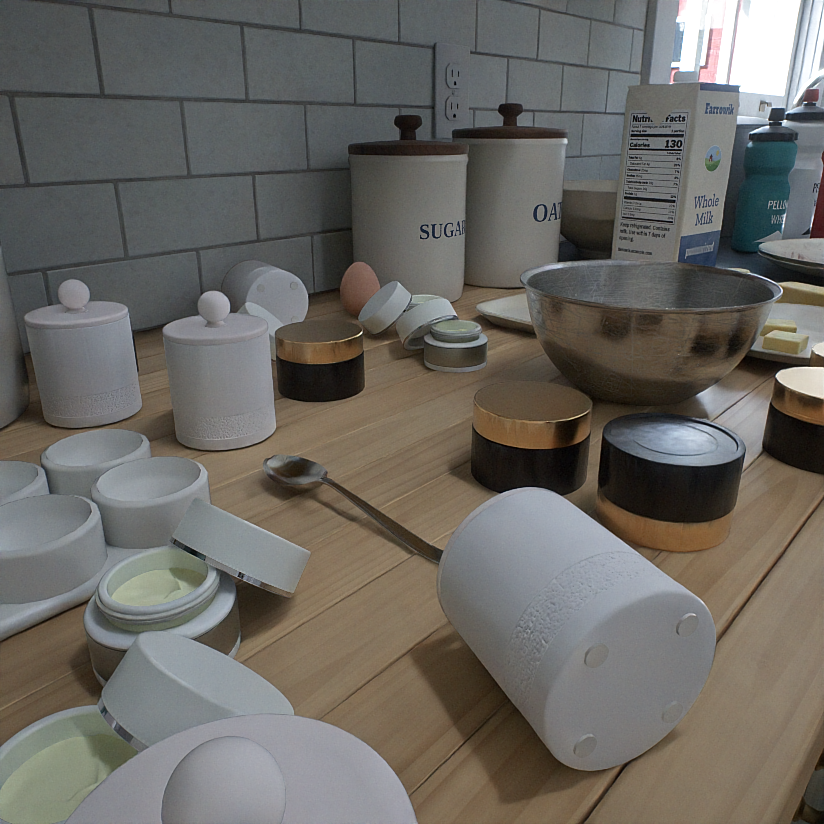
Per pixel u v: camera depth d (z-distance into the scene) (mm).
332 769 135
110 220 654
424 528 357
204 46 681
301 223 818
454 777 219
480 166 849
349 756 138
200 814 106
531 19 1042
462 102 959
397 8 848
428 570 323
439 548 340
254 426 446
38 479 339
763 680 258
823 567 325
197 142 699
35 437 463
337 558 332
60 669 264
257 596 305
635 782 218
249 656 271
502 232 866
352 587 311
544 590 214
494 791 215
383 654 271
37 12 571
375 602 301
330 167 830
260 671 263
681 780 218
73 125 611
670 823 205
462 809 209
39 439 460
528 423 370
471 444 410
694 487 323
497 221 863
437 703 248
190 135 692
